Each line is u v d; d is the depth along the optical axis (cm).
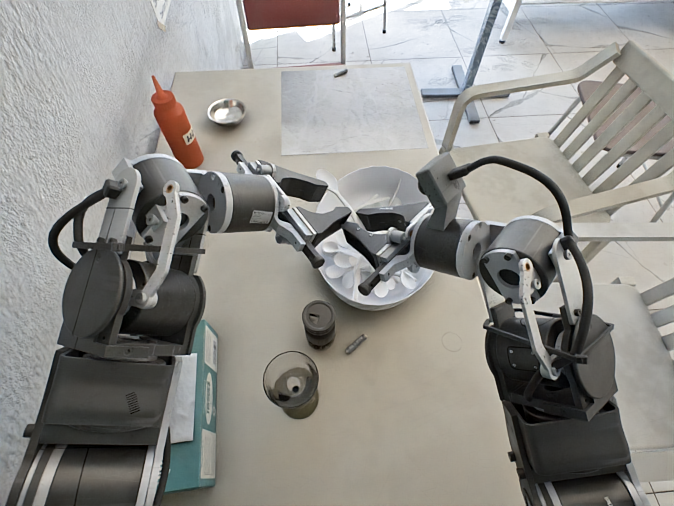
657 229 89.3
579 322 27.6
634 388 91.7
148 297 24.8
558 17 266.7
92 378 24.5
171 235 25.3
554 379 27.3
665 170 103.5
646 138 135.5
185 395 52.1
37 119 55.0
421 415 58.4
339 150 88.8
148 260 35.2
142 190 27.5
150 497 25.3
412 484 53.6
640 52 106.7
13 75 51.1
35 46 55.6
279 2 133.6
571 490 30.3
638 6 275.9
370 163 86.7
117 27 80.2
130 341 27.1
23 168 51.7
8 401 46.9
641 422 87.7
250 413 58.3
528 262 27.6
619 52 110.6
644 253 163.0
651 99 105.3
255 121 94.0
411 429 57.3
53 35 59.7
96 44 71.7
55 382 23.8
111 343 24.4
